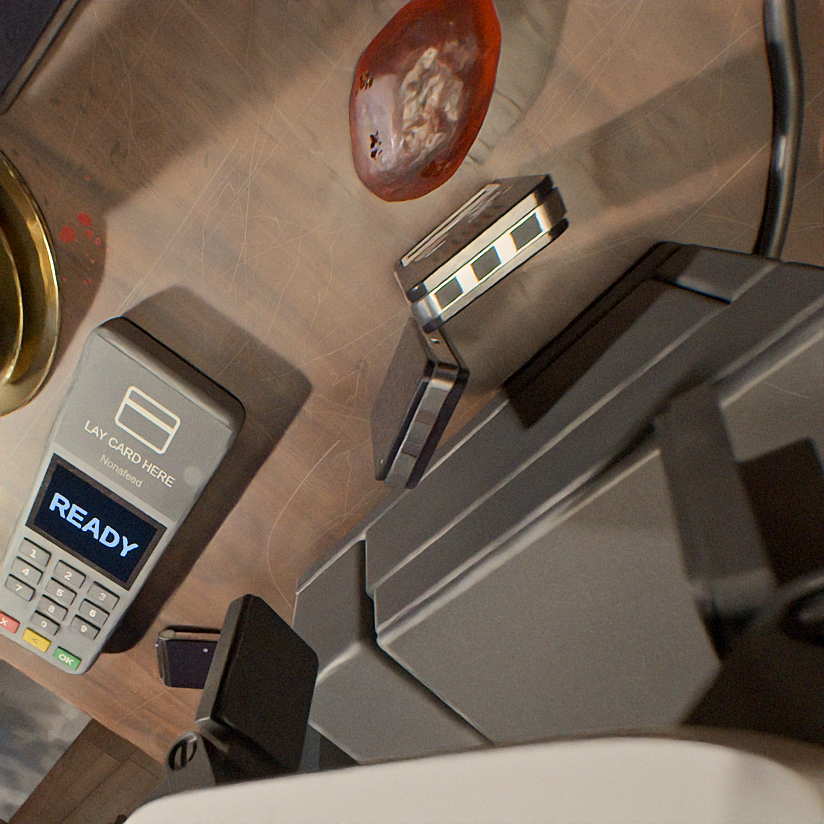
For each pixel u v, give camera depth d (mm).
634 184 207
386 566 243
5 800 913
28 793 884
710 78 188
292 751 143
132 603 352
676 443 81
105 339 257
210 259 252
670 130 197
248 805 87
